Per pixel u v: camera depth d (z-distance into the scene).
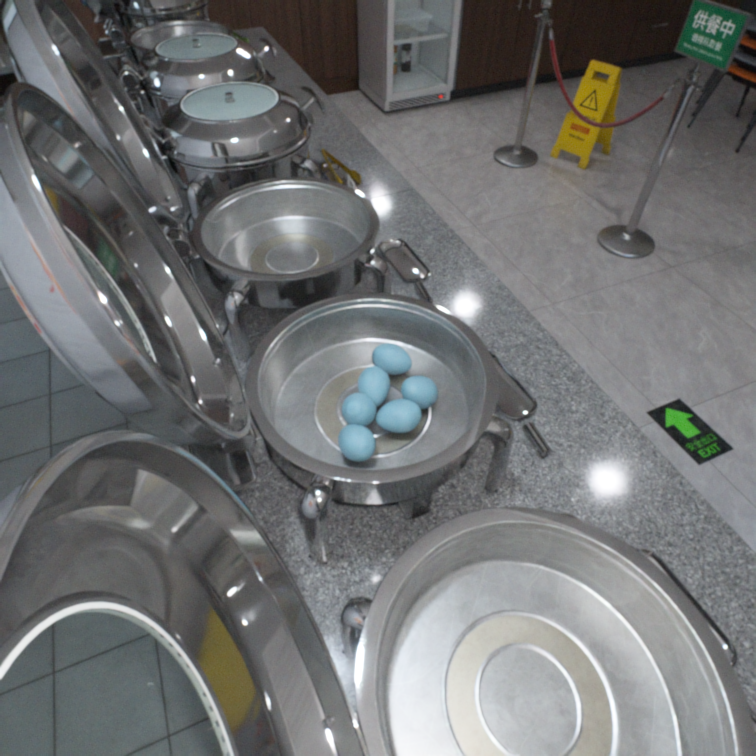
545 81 4.783
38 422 2.251
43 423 2.248
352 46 4.448
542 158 3.819
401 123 4.235
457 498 0.979
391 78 4.120
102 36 3.750
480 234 3.175
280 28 4.149
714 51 2.313
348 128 2.049
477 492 0.987
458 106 4.453
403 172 3.694
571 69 4.711
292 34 4.210
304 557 0.906
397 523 0.947
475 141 4.010
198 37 1.848
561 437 1.069
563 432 1.077
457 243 1.527
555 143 3.978
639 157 3.819
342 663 0.796
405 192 1.721
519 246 3.090
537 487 0.993
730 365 2.445
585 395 1.143
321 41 4.328
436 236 1.551
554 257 3.015
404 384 0.924
